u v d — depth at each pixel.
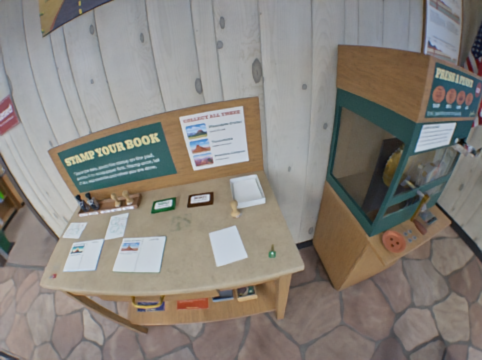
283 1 0.557
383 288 1.115
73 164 0.669
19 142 0.513
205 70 0.661
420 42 0.717
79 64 0.485
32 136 0.537
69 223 0.668
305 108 0.844
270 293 1.042
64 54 0.432
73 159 0.657
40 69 0.409
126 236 0.630
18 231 1.504
